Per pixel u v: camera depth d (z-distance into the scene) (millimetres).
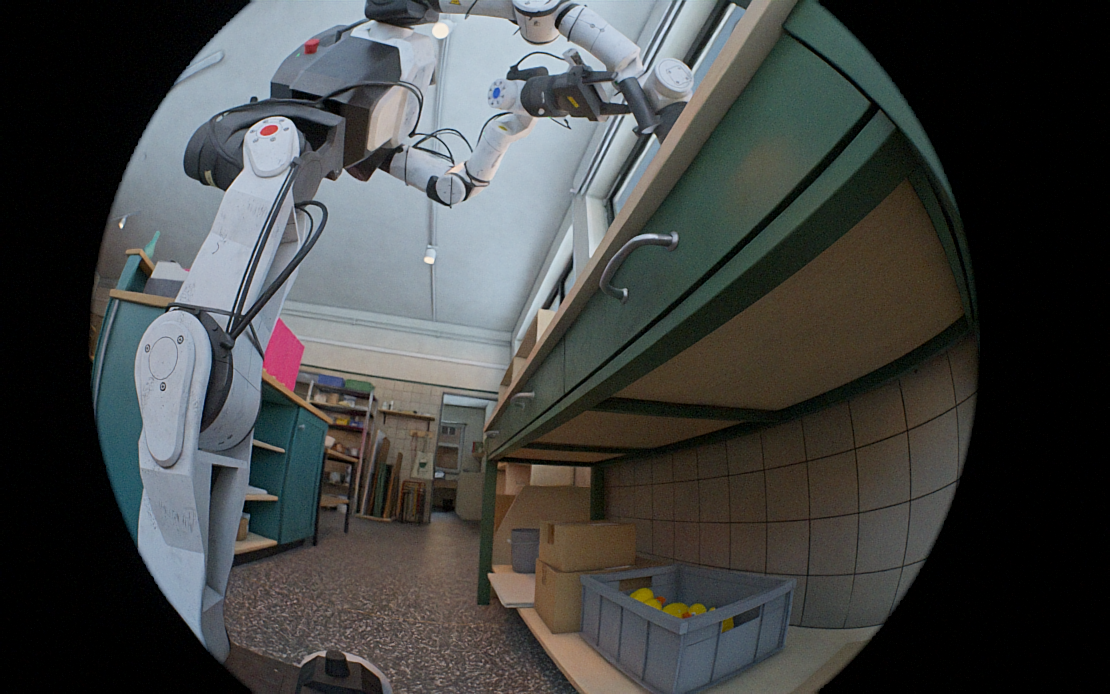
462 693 559
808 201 163
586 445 1192
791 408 685
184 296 254
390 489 4096
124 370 514
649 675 383
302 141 382
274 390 1377
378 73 440
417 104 612
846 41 78
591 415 746
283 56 1578
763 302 298
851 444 547
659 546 1189
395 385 5192
